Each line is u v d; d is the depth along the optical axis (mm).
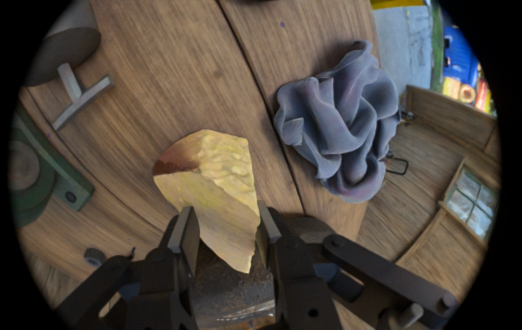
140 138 97
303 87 101
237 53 90
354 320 629
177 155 94
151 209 132
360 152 131
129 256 150
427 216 817
